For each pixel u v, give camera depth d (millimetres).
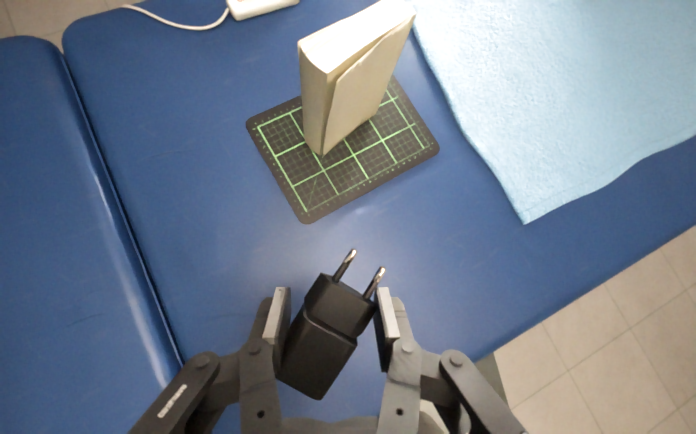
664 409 1066
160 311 392
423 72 487
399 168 445
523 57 513
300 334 141
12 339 345
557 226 461
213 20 458
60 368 345
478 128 473
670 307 1147
